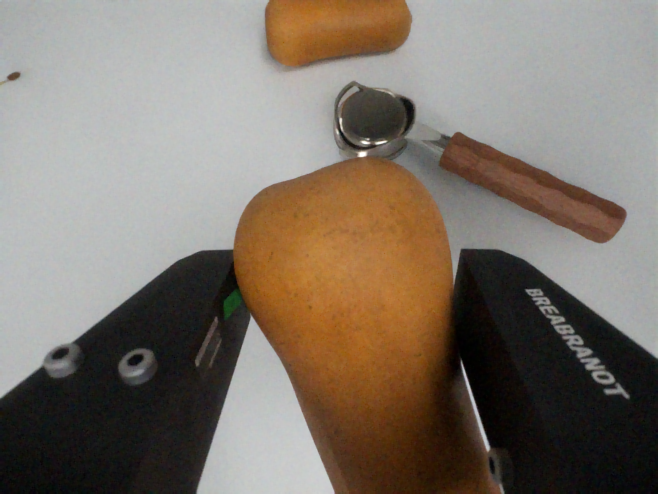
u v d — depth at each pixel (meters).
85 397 0.064
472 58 0.359
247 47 0.367
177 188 0.322
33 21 0.379
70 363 0.068
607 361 0.068
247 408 0.270
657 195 0.315
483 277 0.089
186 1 0.385
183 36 0.372
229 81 0.355
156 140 0.337
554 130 0.335
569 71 0.354
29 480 0.053
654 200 0.314
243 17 0.378
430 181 0.322
